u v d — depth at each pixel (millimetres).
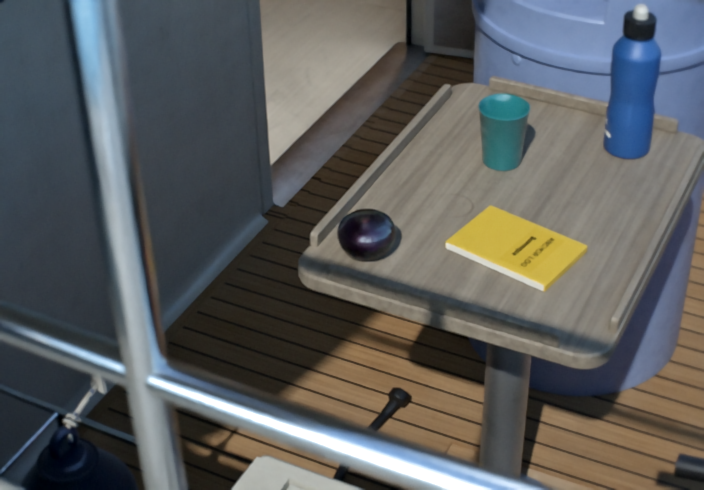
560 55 2037
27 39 2042
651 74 1794
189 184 2660
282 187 3088
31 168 2149
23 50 2041
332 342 2622
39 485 1725
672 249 2312
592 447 2361
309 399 2486
